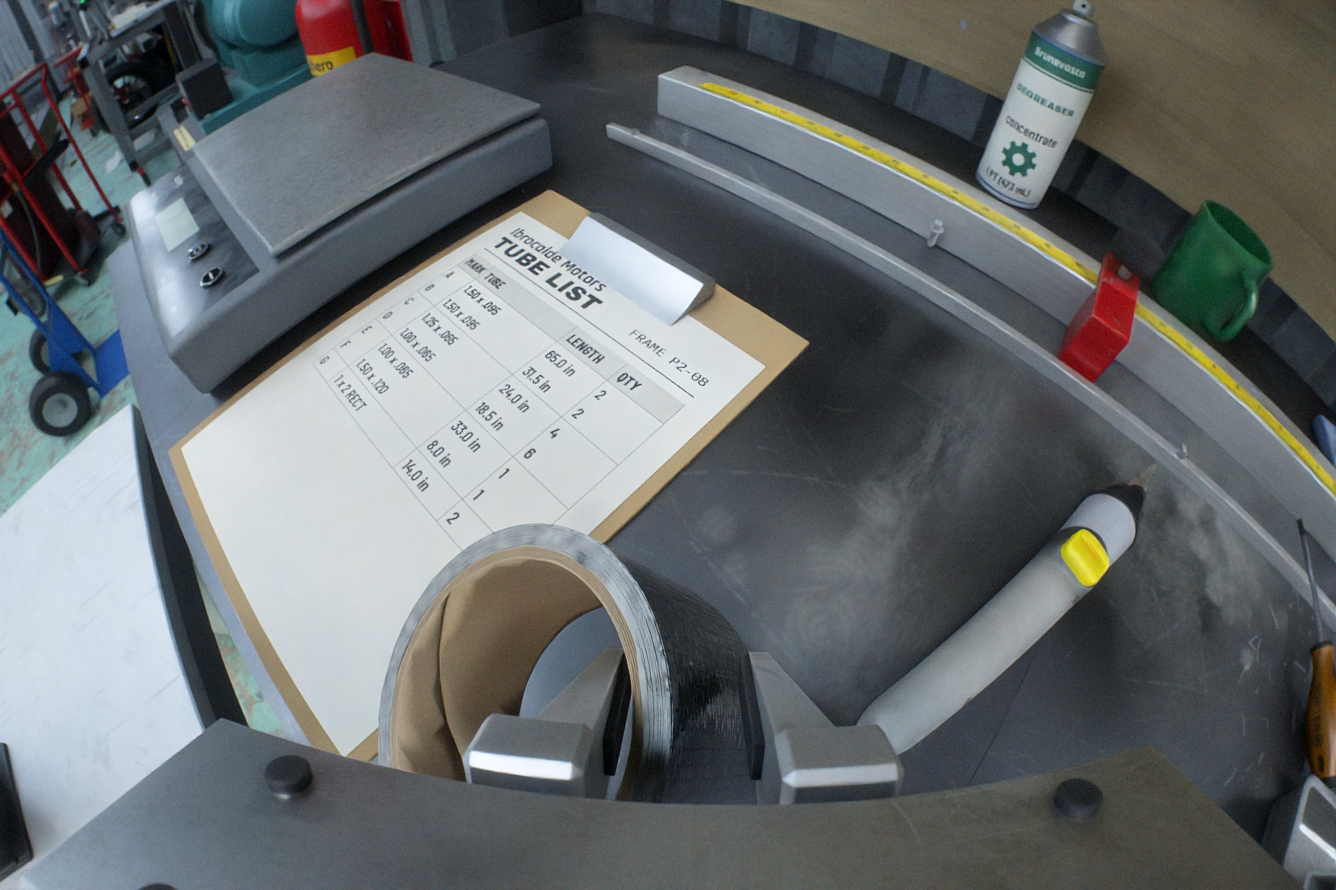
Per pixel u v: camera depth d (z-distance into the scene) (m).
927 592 0.229
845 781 0.059
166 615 0.217
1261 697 0.179
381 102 0.369
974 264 0.358
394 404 0.277
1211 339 0.340
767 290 0.334
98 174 2.478
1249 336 0.350
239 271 0.269
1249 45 0.225
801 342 0.306
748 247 0.357
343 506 0.243
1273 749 0.160
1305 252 0.282
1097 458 0.270
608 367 0.292
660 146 0.411
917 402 0.289
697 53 0.573
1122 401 0.295
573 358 0.295
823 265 0.350
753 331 0.310
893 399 0.289
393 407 0.275
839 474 0.263
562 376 0.288
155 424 0.269
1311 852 0.113
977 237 0.343
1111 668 0.203
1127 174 0.443
